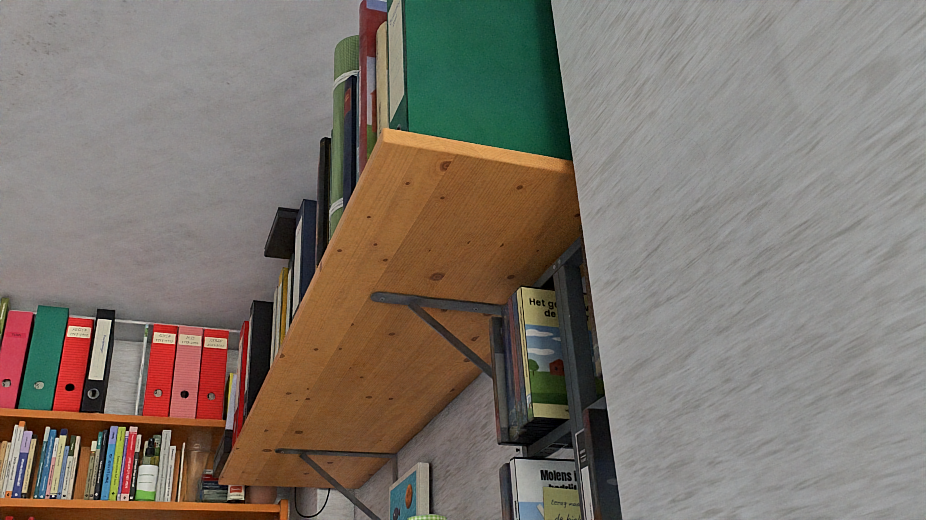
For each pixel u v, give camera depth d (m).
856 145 0.596
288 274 1.885
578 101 1.018
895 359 0.544
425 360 1.560
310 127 1.893
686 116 0.799
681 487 0.738
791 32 0.674
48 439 2.387
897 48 0.572
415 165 1.006
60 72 1.692
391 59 1.153
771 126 0.683
